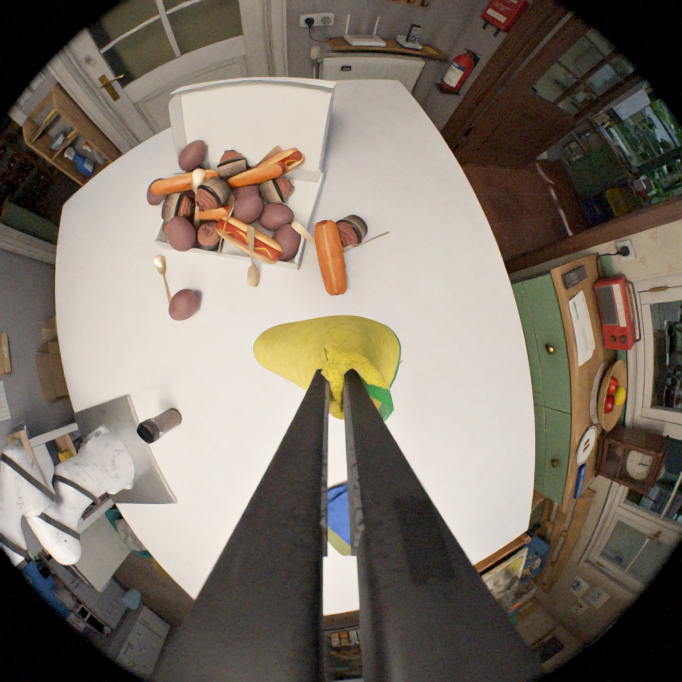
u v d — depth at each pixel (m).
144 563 1.180
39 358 0.836
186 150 0.367
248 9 0.298
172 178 0.357
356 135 0.525
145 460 0.447
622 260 0.476
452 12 0.326
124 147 0.736
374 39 0.565
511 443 0.554
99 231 0.451
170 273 0.479
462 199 0.549
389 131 0.534
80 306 0.444
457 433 0.536
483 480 0.544
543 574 0.889
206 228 0.421
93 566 0.495
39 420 0.718
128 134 0.701
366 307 0.519
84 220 0.441
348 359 0.085
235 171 0.416
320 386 0.083
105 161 0.671
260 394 0.496
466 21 0.369
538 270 1.022
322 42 0.606
